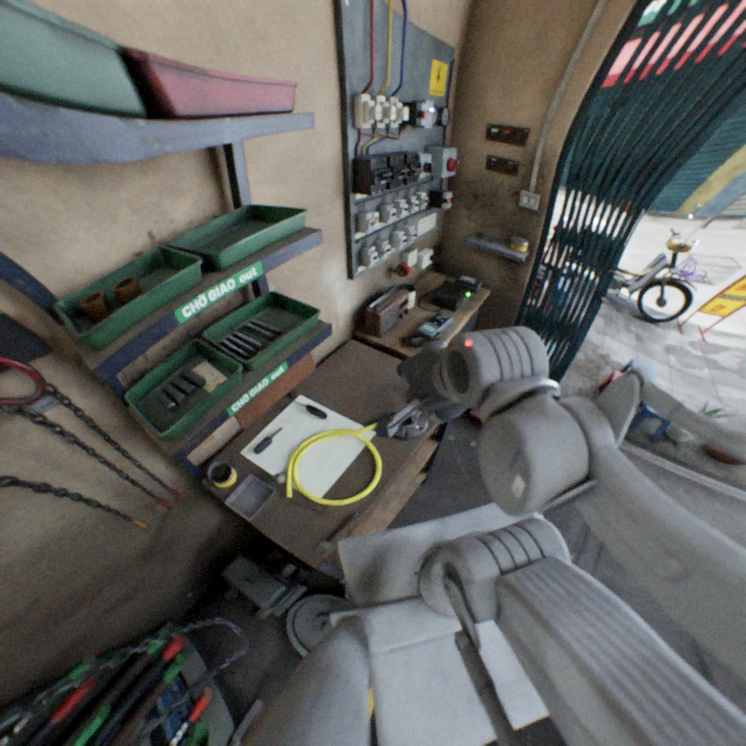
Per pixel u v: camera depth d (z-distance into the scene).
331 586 1.290
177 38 0.366
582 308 1.423
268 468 0.870
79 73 0.209
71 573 0.604
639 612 1.126
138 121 0.224
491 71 0.868
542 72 0.815
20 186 0.317
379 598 0.422
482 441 0.244
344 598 1.199
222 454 0.896
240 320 0.692
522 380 0.252
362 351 1.193
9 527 0.469
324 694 0.104
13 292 0.345
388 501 1.145
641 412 1.726
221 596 1.201
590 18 0.735
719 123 0.777
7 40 0.191
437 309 1.371
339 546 0.494
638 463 1.656
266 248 0.479
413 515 1.566
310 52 0.499
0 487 0.398
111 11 0.328
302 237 0.504
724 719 0.141
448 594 0.295
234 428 0.952
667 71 0.768
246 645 0.684
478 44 0.850
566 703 0.166
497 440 0.219
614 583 1.194
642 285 2.492
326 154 0.695
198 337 0.696
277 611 1.130
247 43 0.422
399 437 0.935
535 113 0.879
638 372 0.185
